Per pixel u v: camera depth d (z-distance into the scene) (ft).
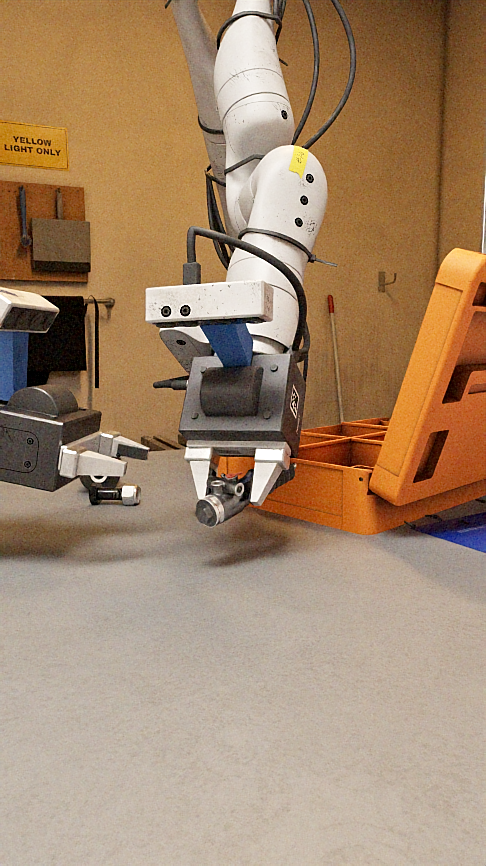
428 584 1.489
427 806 0.778
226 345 1.602
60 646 1.202
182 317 1.469
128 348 9.978
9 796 0.805
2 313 1.520
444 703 0.998
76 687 1.057
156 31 9.549
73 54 9.151
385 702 1.002
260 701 1.008
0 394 1.667
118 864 0.697
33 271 9.224
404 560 1.655
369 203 11.304
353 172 11.105
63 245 9.195
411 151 11.500
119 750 0.891
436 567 1.601
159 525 2.005
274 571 1.585
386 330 11.779
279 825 0.750
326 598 1.413
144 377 10.135
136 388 10.108
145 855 0.709
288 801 0.789
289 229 1.824
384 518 1.910
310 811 0.771
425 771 0.841
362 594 1.433
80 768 0.855
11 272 9.114
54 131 9.173
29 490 2.524
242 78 1.974
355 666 1.114
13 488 2.563
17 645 1.209
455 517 2.059
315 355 11.273
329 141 10.856
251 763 0.860
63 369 9.314
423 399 1.688
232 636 1.234
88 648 1.193
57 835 0.740
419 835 0.733
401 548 1.753
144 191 9.771
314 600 1.403
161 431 10.356
